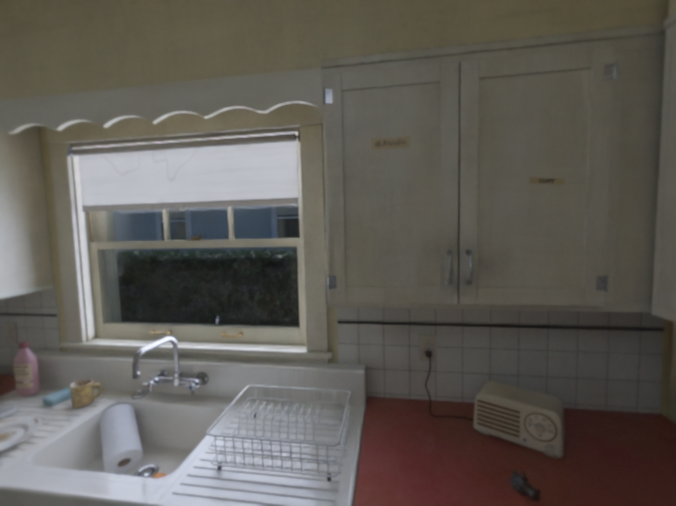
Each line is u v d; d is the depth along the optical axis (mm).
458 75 996
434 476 978
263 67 1113
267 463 1057
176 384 1456
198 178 1513
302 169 1397
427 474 986
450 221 1034
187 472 1026
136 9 1168
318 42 1077
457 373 1377
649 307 983
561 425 1021
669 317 901
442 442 1129
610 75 932
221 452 1110
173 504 899
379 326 1413
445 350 1377
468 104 998
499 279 1032
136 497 934
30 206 1563
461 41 1009
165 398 1481
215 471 1027
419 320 1384
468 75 992
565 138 971
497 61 977
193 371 1498
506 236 1019
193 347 1538
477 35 1001
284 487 957
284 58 1099
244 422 1278
